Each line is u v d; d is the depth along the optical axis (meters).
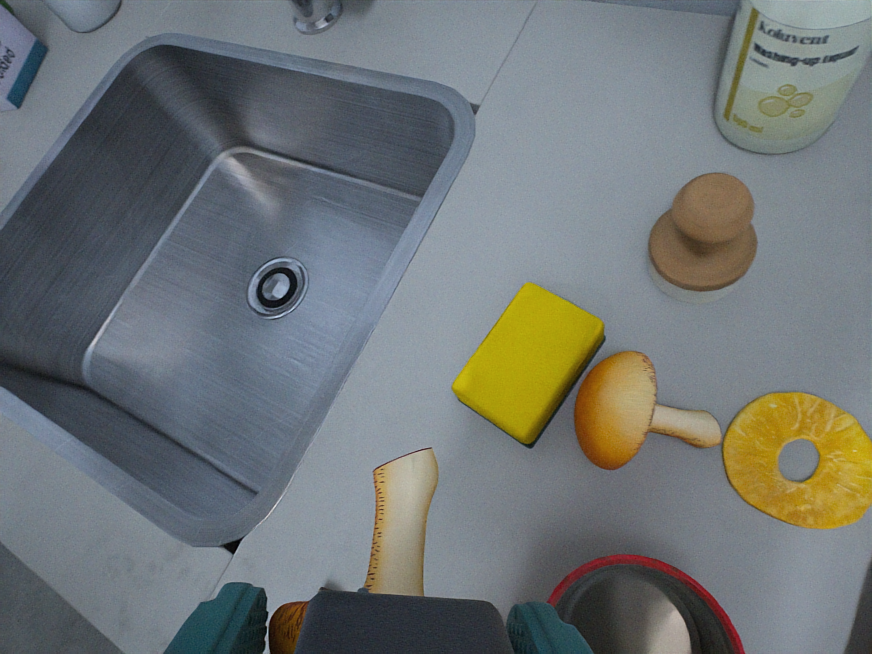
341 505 0.386
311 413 0.417
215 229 0.744
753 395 0.342
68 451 0.465
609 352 0.376
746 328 0.358
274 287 0.676
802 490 0.312
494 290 0.416
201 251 0.736
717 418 0.343
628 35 0.472
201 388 0.654
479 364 0.361
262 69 0.597
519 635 0.151
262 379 0.636
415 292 0.434
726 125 0.399
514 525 0.351
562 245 0.415
